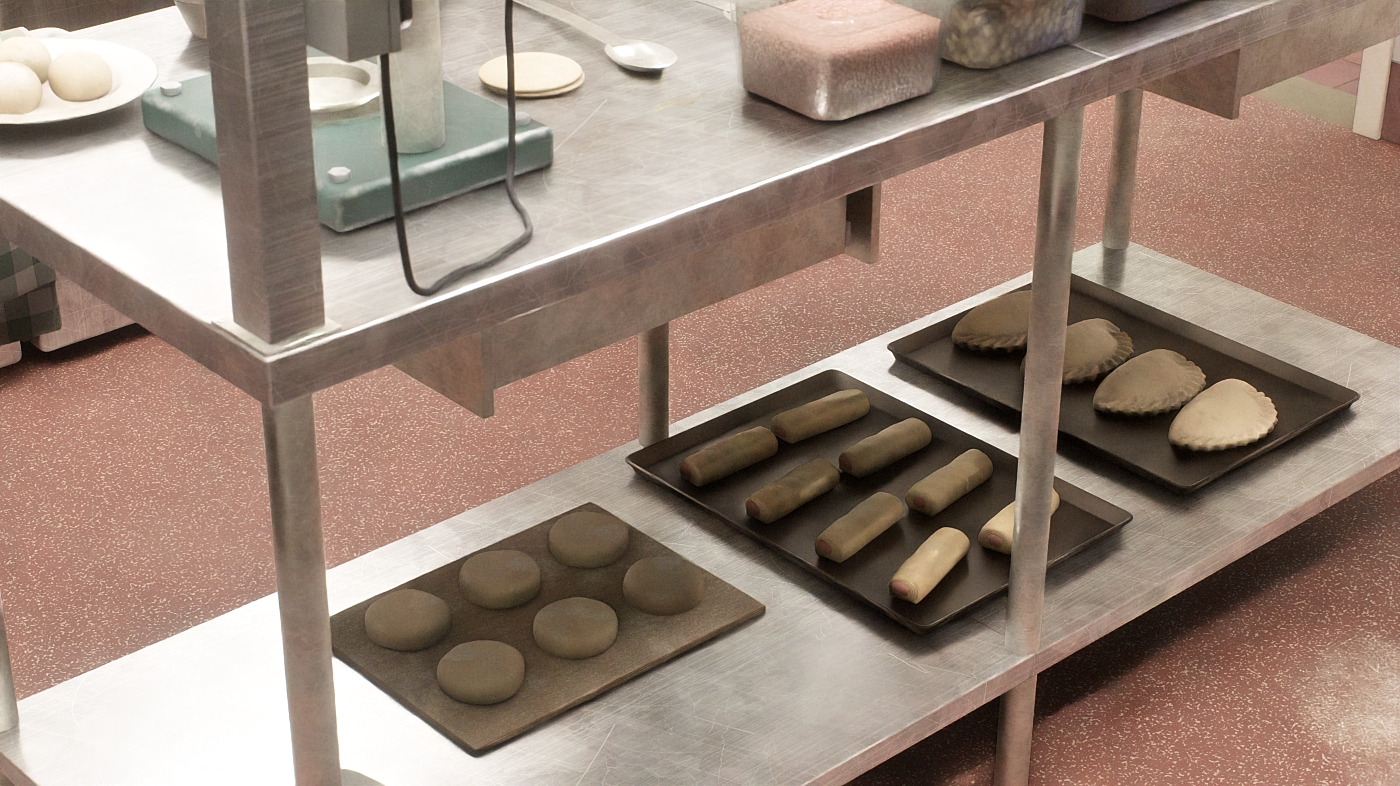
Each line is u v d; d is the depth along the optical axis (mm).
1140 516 2893
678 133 2131
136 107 2177
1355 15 2748
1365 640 3061
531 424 3538
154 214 1973
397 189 1772
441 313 1846
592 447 3480
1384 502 3358
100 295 1920
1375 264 4035
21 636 3050
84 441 3486
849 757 2474
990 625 2687
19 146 2096
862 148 2107
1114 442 3045
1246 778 2810
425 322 1839
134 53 2245
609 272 1952
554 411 3573
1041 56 2305
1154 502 2922
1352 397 3129
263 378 1761
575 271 1926
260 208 1711
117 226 1952
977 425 3086
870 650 2643
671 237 1986
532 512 2892
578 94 2212
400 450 3469
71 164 2063
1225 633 3073
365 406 3583
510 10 1983
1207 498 2931
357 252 1912
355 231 1946
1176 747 2862
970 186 4309
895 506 2854
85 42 2269
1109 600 2733
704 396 3617
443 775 2444
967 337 3256
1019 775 2712
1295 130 4549
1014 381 3186
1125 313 3364
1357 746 2865
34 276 2468
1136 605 2747
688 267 2157
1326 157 4435
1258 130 4548
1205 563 2818
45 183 2027
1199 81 2639
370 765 2457
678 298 2162
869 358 3246
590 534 2774
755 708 2547
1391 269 4018
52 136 2117
